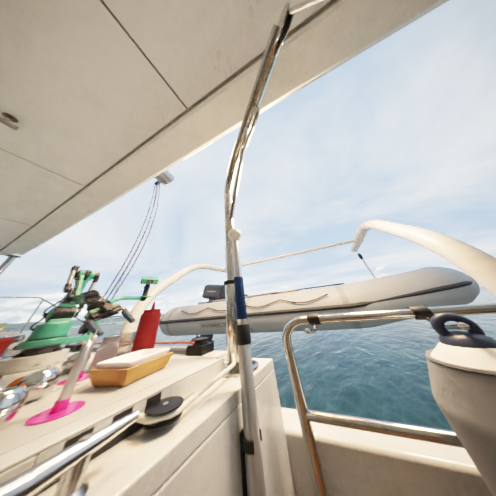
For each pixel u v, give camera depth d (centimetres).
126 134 79.0
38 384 26.2
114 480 15.4
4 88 60.2
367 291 111.0
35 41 51.1
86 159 89.0
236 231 53.3
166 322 170.3
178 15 49.0
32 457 15.2
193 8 48.2
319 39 53.9
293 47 55.0
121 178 98.9
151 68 58.9
